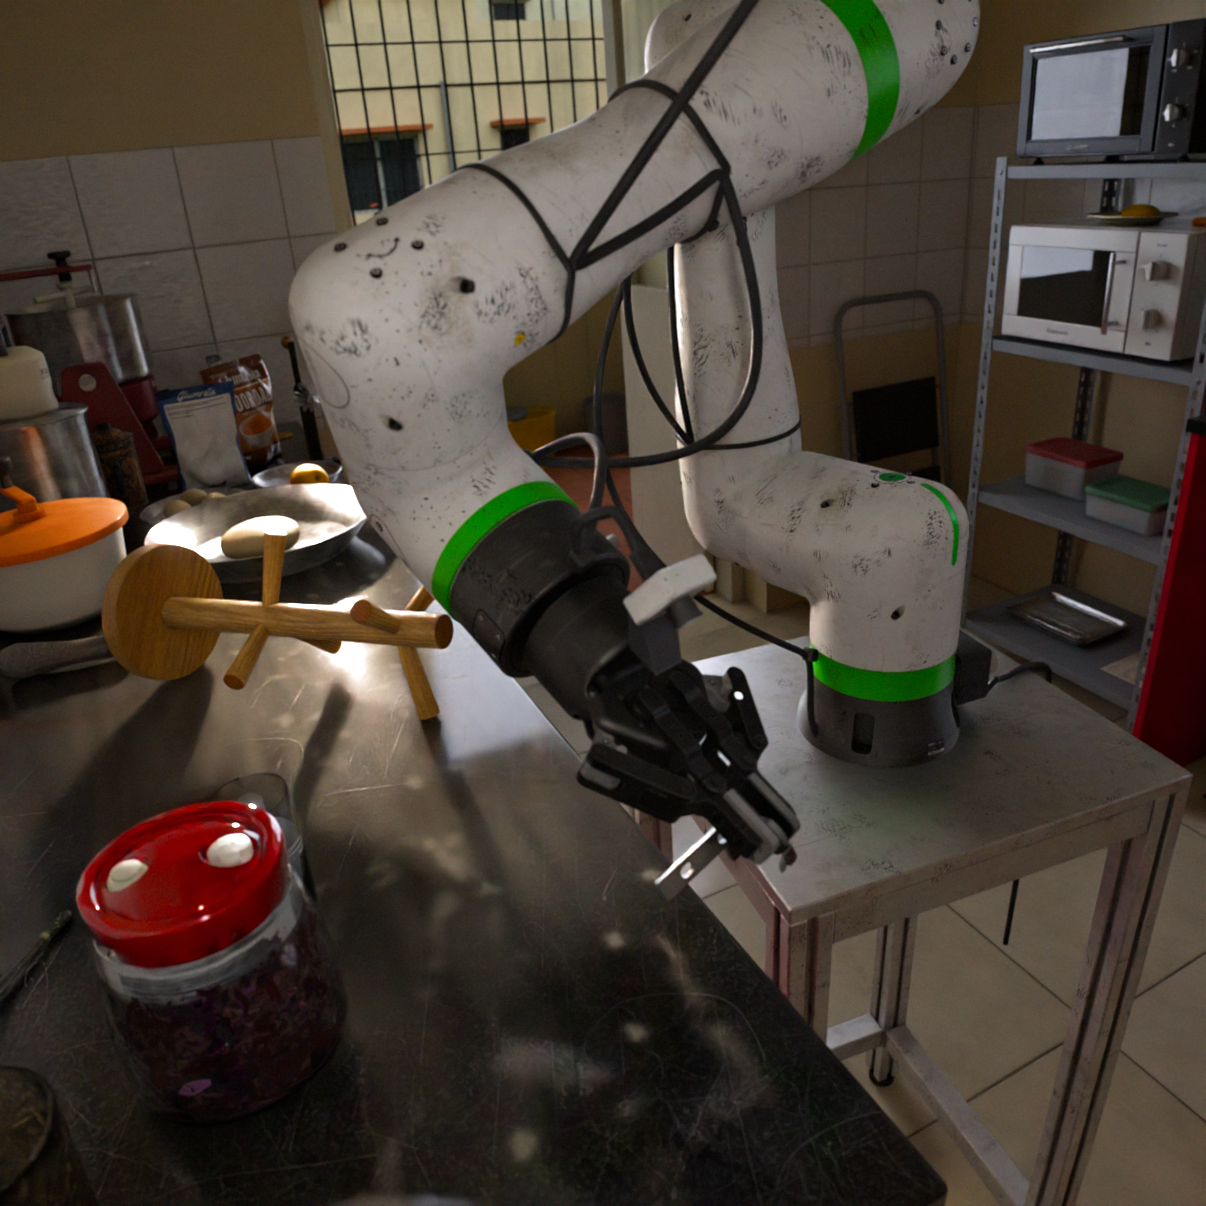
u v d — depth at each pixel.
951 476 2.993
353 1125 0.521
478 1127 0.516
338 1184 0.489
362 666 1.030
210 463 1.671
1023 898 1.800
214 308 1.991
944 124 2.648
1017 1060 1.475
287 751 0.883
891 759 0.846
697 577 0.477
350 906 0.686
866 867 0.734
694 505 0.942
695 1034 0.564
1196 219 1.925
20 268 1.806
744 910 1.830
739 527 0.900
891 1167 0.478
